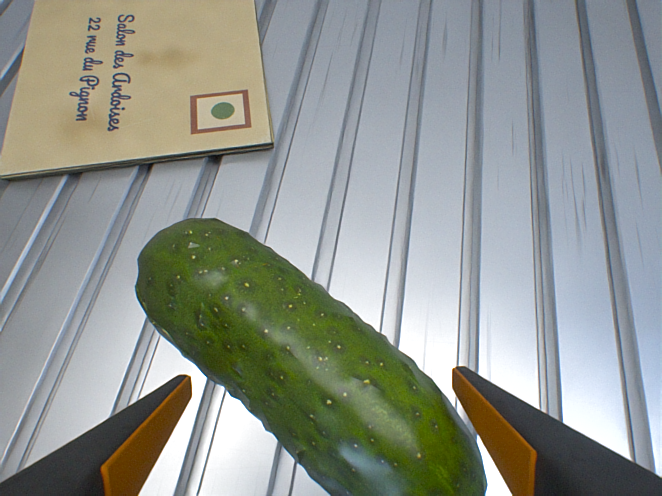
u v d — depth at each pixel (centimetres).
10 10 31.0
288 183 24.7
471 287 23.1
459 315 21.4
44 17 29.4
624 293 22.2
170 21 29.4
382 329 22.2
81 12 29.7
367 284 22.0
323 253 24.0
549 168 25.3
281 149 27.2
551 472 7.8
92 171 24.9
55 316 21.1
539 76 28.7
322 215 23.8
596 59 29.4
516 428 9.3
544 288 22.9
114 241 23.9
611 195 24.8
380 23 30.7
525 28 32.4
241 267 13.1
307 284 13.5
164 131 25.2
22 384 19.7
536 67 29.4
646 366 20.3
